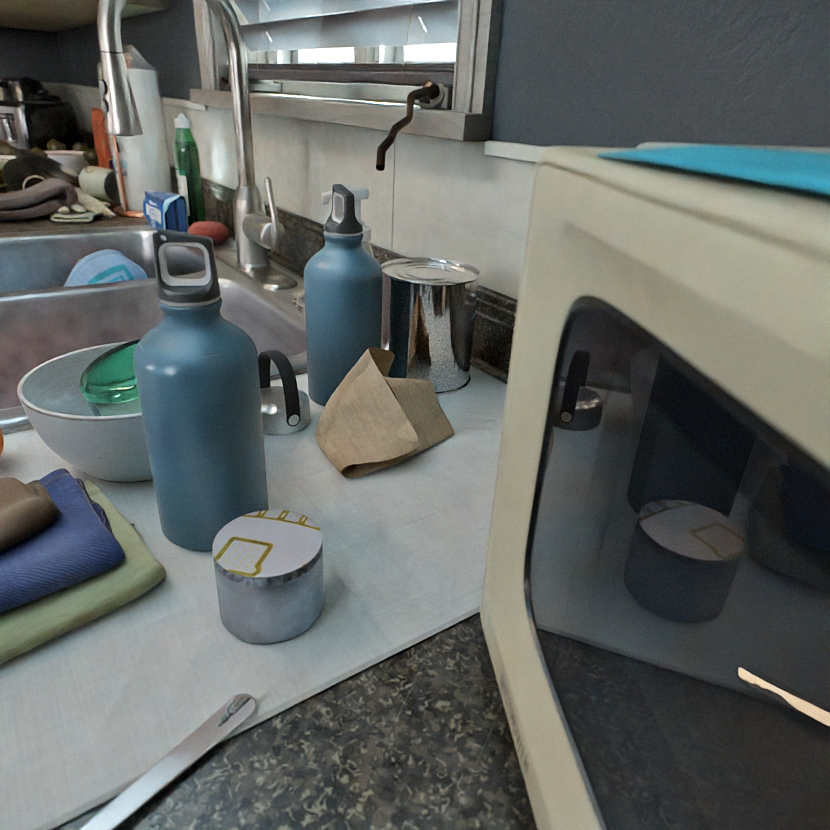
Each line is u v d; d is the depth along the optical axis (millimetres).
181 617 368
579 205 199
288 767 292
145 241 1297
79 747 295
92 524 382
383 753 300
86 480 488
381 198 860
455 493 494
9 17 1937
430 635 363
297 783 285
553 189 222
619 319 191
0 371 894
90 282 1175
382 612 378
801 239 105
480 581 406
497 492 304
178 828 267
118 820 264
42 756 291
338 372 594
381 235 881
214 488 397
